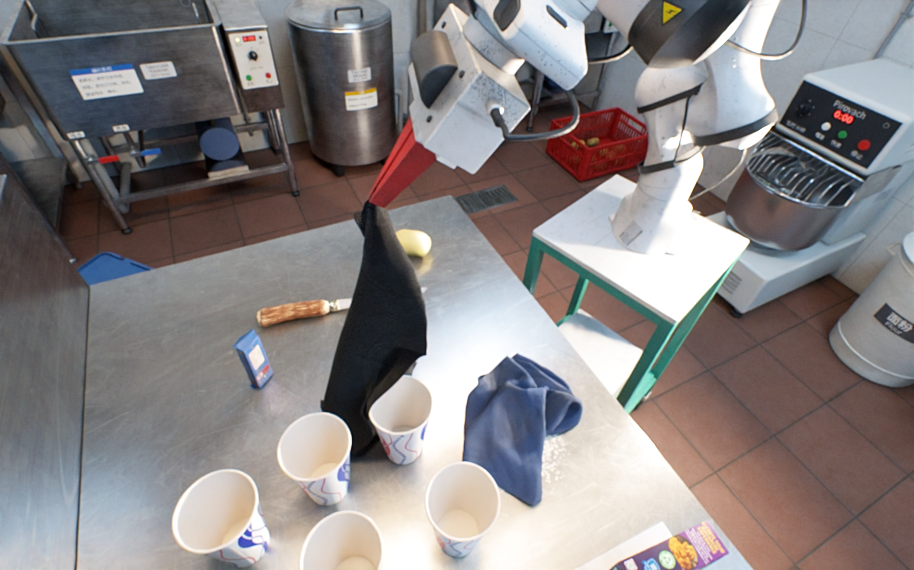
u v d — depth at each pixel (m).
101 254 1.650
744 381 1.810
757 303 1.968
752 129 0.815
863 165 1.603
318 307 0.887
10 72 2.011
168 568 0.600
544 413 0.754
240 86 2.000
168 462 0.694
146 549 0.614
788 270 1.877
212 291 0.933
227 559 0.554
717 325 2.005
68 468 0.651
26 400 0.606
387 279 0.530
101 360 0.809
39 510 0.562
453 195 2.566
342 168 2.607
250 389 0.786
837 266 2.166
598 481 0.709
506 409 0.756
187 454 0.704
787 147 1.940
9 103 2.124
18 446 0.562
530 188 2.654
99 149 2.407
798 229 1.755
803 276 2.017
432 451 0.728
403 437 0.621
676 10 0.357
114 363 0.806
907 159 1.672
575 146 2.665
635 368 1.100
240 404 0.766
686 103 0.855
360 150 2.491
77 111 1.794
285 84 2.613
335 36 2.075
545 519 0.667
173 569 0.600
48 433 0.631
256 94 2.047
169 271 0.965
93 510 0.643
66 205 2.326
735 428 1.666
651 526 0.668
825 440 1.653
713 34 0.366
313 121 2.419
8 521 0.506
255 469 0.694
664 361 1.491
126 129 1.908
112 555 0.607
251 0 2.105
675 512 0.683
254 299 0.925
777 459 1.593
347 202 2.469
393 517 0.658
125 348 0.829
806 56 2.099
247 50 1.918
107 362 0.807
